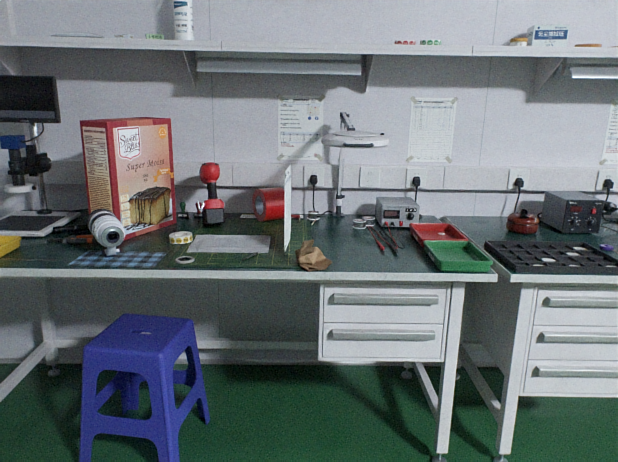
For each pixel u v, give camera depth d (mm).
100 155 1729
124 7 2048
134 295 2379
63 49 2087
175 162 2177
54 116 1932
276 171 2192
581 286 1652
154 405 1685
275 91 2142
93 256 1641
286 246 1729
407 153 2219
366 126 2185
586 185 2227
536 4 2066
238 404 2154
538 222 1996
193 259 1607
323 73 1921
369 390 2271
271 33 2081
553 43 1956
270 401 2178
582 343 1702
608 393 1755
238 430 1991
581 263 1636
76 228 1902
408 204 2038
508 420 1772
